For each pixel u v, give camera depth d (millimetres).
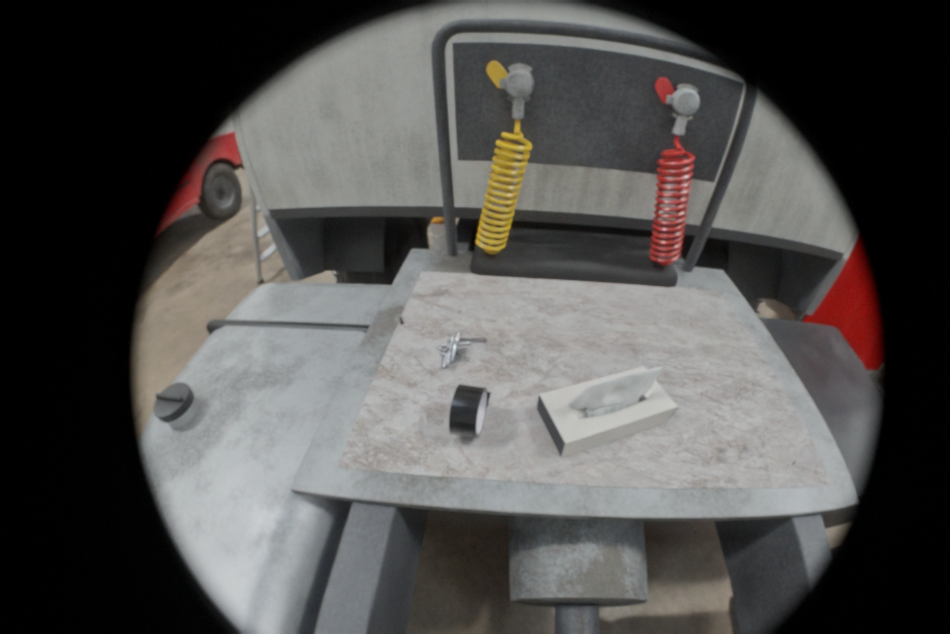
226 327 872
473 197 1049
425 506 528
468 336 806
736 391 708
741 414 664
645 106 721
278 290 999
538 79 699
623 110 734
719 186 855
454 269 1022
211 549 476
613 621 1184
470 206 1072
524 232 1106
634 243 1082
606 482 559
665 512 524
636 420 586
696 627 1153
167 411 605
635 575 612
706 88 668
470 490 544
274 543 506
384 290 1003
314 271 1416
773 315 2623
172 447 601
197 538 484
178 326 2314
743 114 706
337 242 1457
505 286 962
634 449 604
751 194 963
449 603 1220
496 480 558
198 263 3012
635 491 550
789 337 1074
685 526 1444
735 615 810
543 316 869
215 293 2623
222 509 528
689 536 1412
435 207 1079
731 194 973
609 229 1150
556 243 1057
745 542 646
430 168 986
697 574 1297
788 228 1027
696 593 1244
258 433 643
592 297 936
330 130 899
